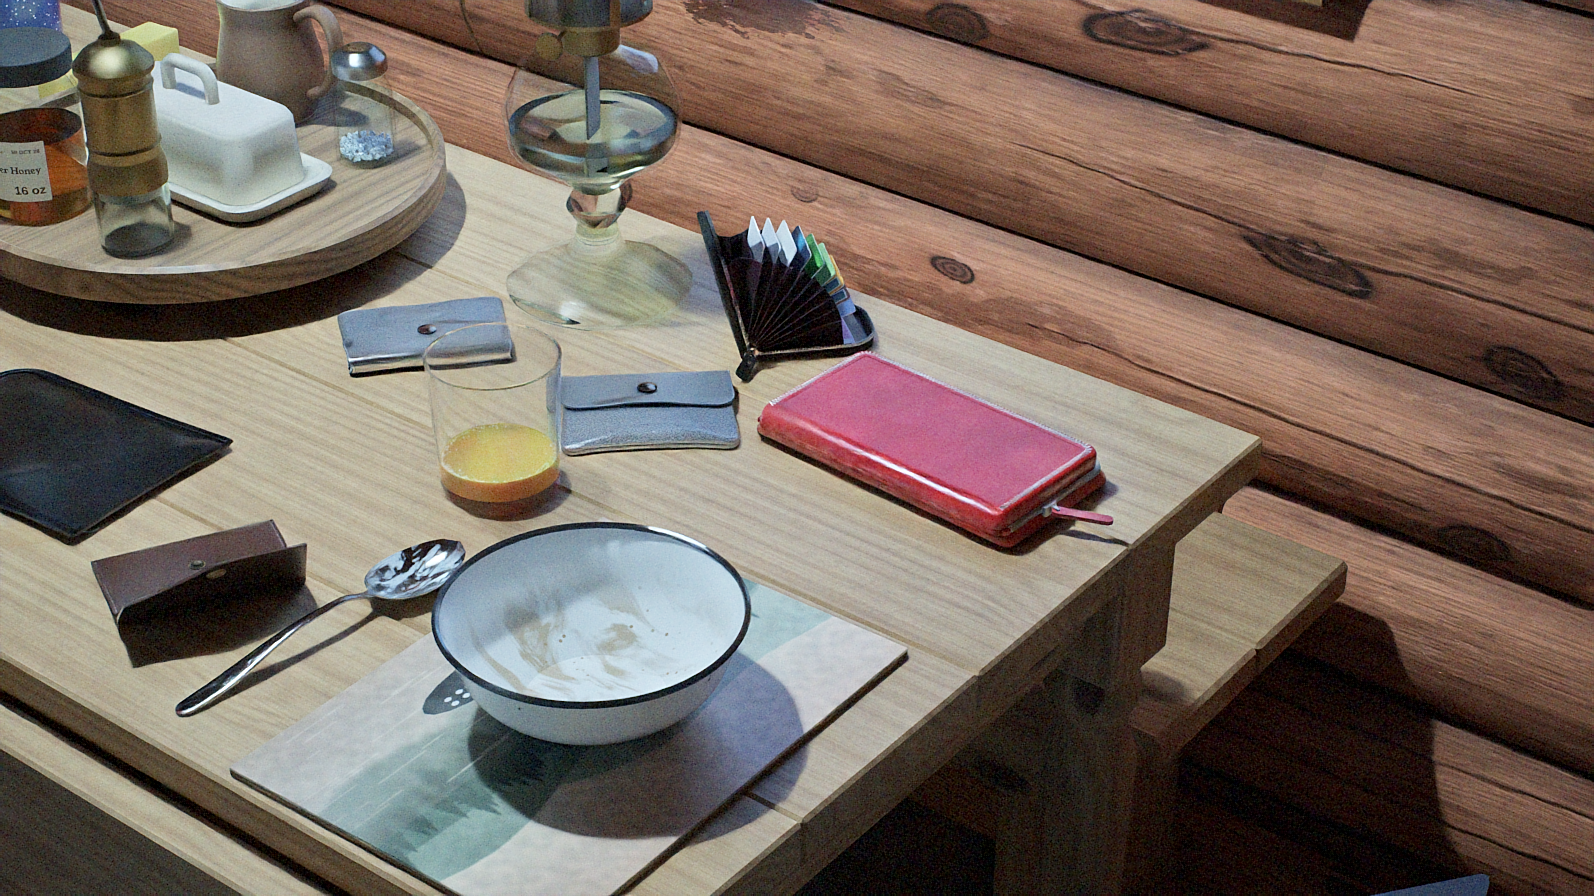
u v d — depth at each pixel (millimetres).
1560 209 1833
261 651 1376
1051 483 1502
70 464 1535
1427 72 1831
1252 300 2026
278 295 1741
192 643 1402
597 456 1568
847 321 1710
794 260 1662
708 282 1761
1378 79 1858
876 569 1467
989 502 1482
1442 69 1824
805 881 1449
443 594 1330
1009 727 1916
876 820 1495
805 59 2193
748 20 2219
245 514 1511
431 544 1465
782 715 1343
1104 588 1476
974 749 1950
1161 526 1512
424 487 1537
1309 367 2013
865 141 2190
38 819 1380
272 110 1758
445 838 1257
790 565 1470
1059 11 2005
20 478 1522
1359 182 1923
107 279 1666
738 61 2236
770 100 2235
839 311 1676
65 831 1366
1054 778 1722
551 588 1388
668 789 1290
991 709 1570
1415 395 1968
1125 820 1749
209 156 1742
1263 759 2191
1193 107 1991
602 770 1303
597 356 1673
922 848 2409
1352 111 1885
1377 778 2125
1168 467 1562
